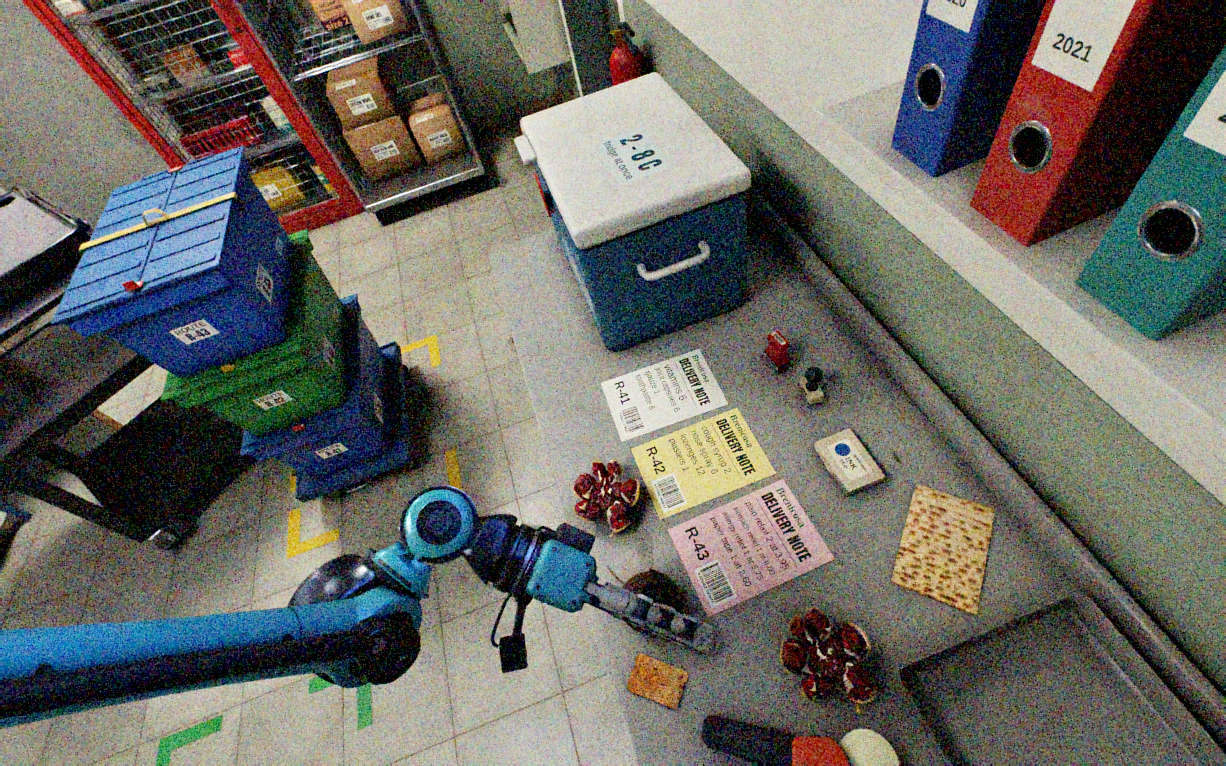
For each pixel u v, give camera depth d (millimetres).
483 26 3288
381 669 435
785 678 751
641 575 826
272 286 1607
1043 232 389
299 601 455
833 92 917
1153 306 326
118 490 2118
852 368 1028
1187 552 612
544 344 1202
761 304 1162
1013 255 394
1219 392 309
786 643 738
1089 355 640
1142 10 279
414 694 1679
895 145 486
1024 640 727
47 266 1545
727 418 1010
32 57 2771
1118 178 376
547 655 1680
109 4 2461
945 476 878
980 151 454
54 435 1695
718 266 1059
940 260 817
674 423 1024
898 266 918
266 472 2297
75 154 3112
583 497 945
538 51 2898
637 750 732
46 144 3039
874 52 793
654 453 993
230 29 2572
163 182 1628
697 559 867
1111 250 338
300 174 3380
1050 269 380
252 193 1681
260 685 1777
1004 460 815
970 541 811
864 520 859
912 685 719
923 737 688
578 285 1283
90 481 2171
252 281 1491
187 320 1423
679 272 1038
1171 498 607
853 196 967
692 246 1002
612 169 996
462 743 1578
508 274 1365
